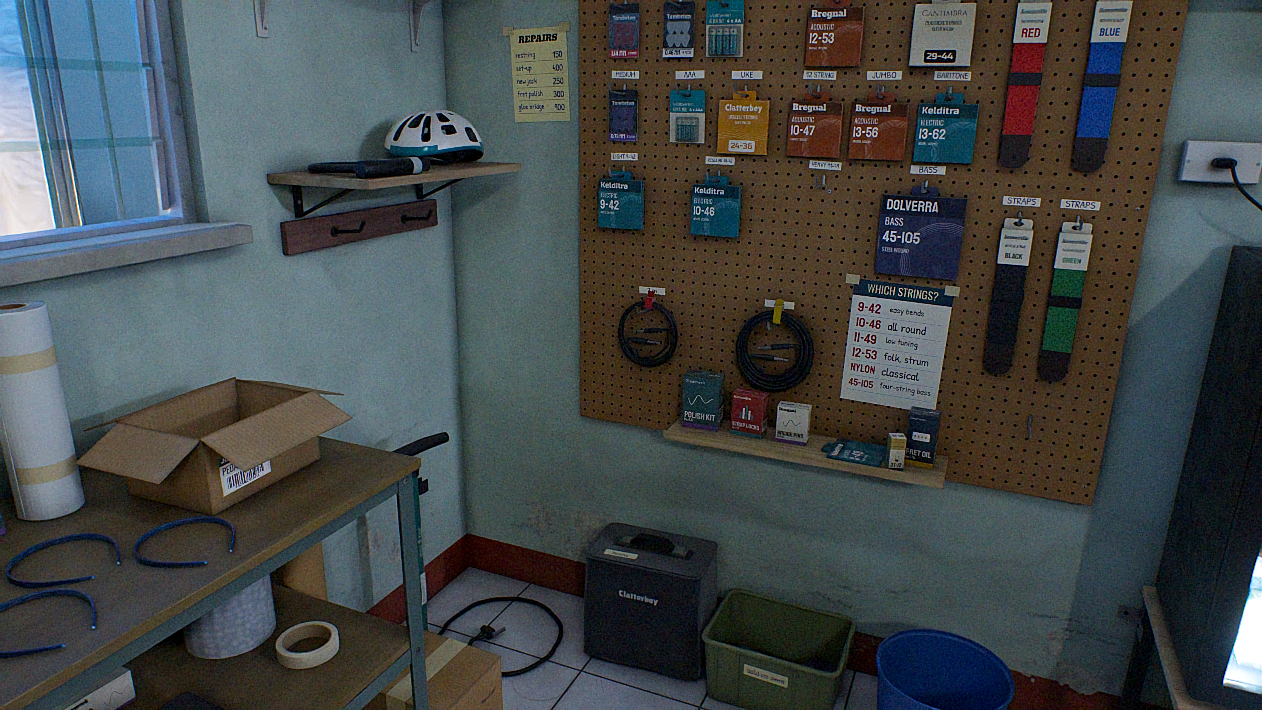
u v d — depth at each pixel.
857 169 1.680
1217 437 1.373
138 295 1.367
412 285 2.027
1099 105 1.467
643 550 1.979
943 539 1.834
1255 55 1.388
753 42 1.697
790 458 1.748
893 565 1.898
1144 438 1.615
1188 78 1.435
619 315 1.990
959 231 1.618
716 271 1.861
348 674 1.338
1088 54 1.467
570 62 1.893
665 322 1.945
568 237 2.015
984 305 1.650
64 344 1.264
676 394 1.984
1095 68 1.454
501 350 2.184
